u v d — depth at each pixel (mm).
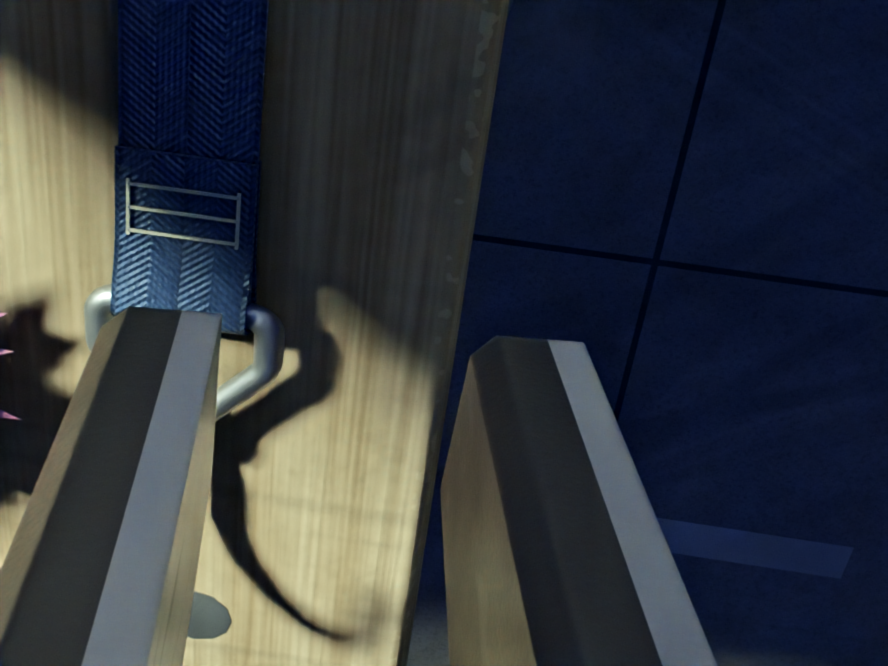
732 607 1324
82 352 247
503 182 1079
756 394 1167
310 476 258
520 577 71
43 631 59
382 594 274
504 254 1119
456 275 227
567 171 1065
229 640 290
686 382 1170
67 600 62
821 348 1129
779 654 1354
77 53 211
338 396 245
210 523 269
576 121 1038
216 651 293
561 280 1127
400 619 279
